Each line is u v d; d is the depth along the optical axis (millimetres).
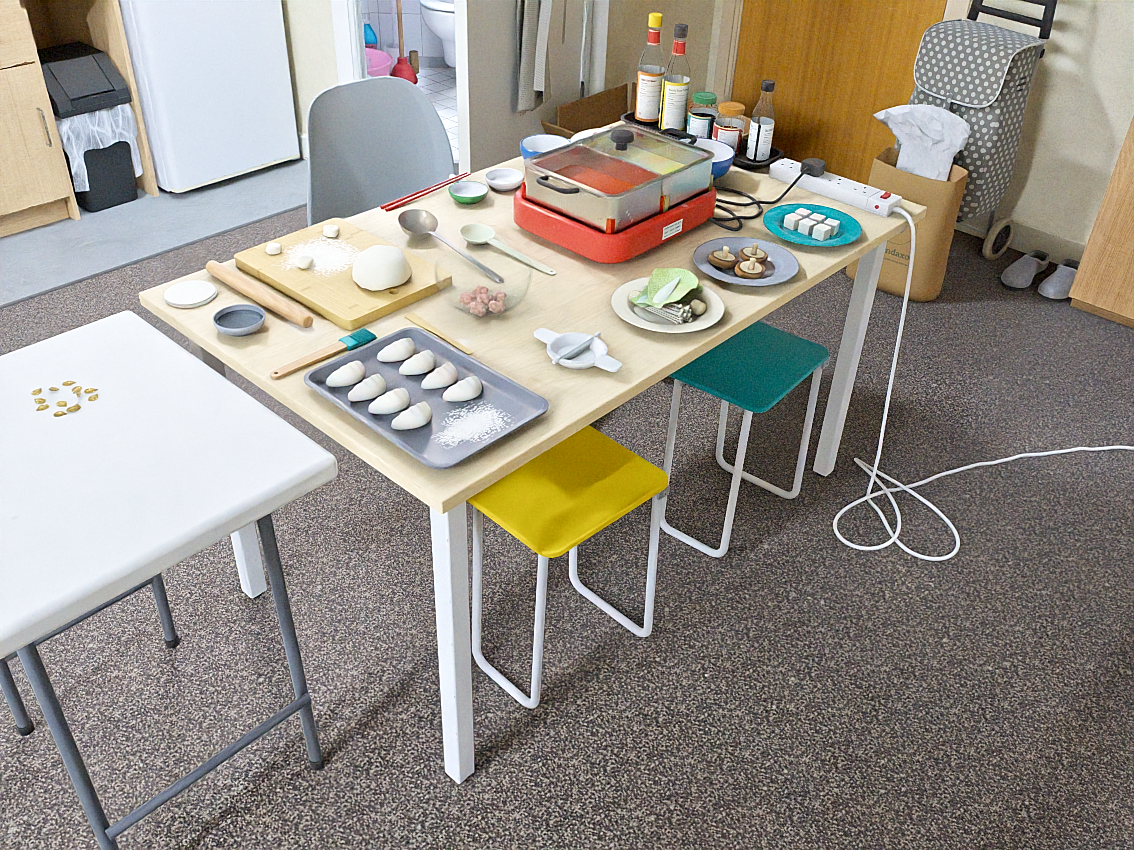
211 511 1381
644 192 1926
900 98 3866
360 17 3788
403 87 2694
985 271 3636
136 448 1485
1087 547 2470
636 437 2762
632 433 2776
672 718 2017
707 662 2136
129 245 3555
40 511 1368
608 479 1902
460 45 3114
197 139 3801
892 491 2608
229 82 3800
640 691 2068
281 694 2029
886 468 2692
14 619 1214
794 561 2392
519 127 3560
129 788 1848
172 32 3563
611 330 1764
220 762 1666
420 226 2040
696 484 2609
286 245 1934
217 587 2257
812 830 1830
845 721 2027
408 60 4996
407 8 4857
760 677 2109
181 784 1624
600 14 3758
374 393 1551
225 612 2199
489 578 2311
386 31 4914
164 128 3696
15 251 3489
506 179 2262
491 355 1686
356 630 2171
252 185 4002
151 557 1315
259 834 1785
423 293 1825
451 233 2047
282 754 1917
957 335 3265
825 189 2256
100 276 3370
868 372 3068
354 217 2090
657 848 1791
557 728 1988
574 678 2089
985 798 1897
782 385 2179
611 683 2082
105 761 1891
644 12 3933
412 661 2109
